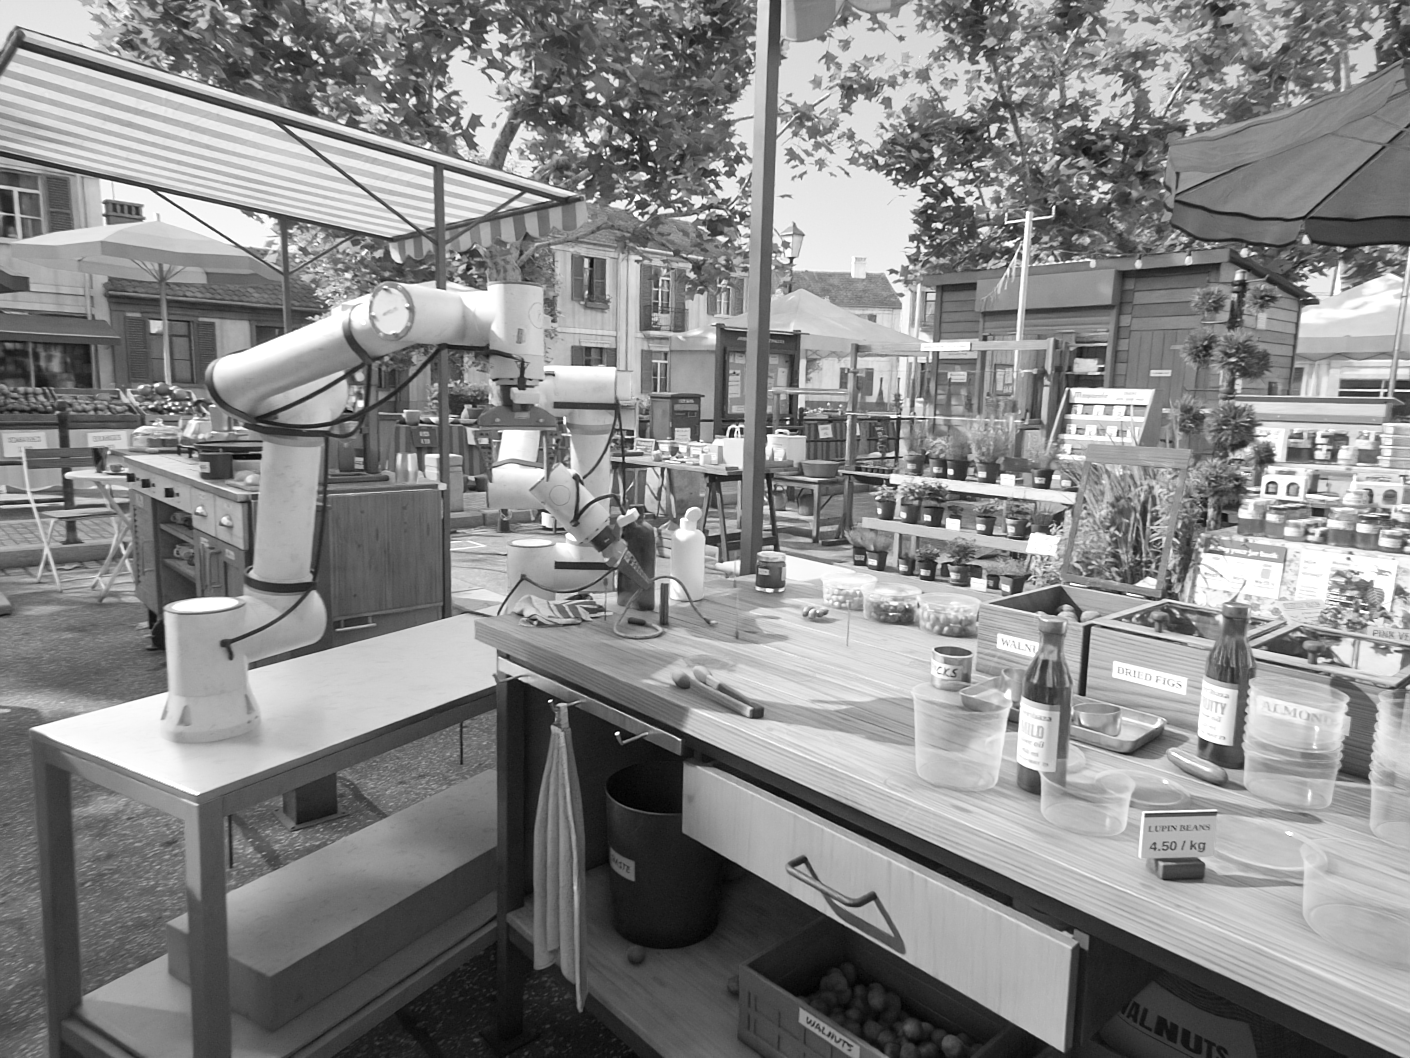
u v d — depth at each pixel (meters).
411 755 3.304
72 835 1.624
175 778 1.398
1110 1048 1.332
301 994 1.637
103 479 5.233
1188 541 4.173
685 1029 1.532
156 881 2.470
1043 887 0.940
